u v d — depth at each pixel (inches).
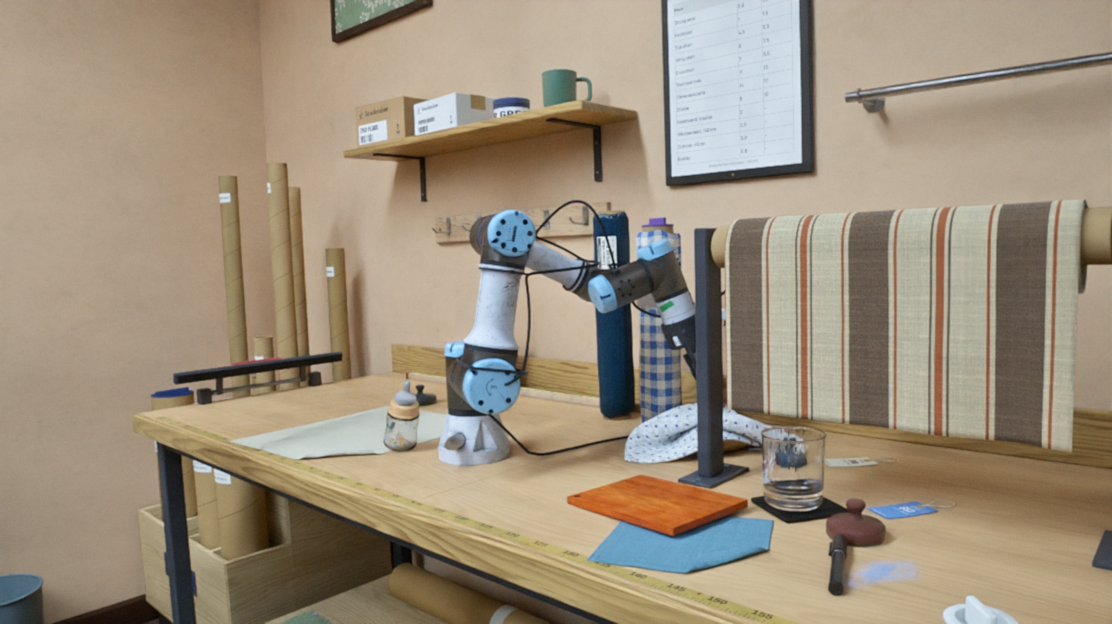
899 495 41.63
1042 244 31.97
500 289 47.01
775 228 40.70
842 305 38.21
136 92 100.60
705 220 63.87
